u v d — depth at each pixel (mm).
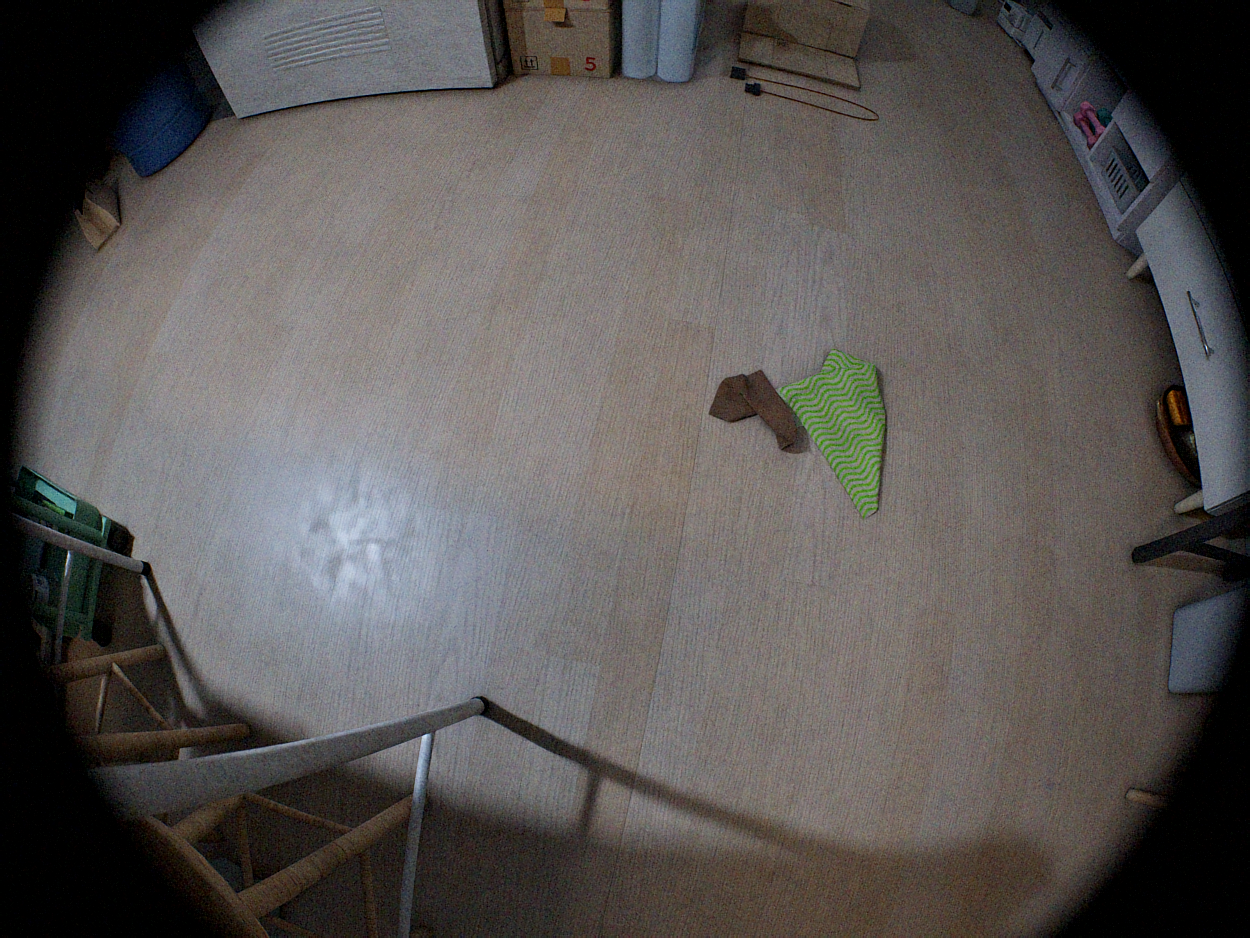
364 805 666
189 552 770
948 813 673
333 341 896
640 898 640
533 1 927
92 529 658
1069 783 670
